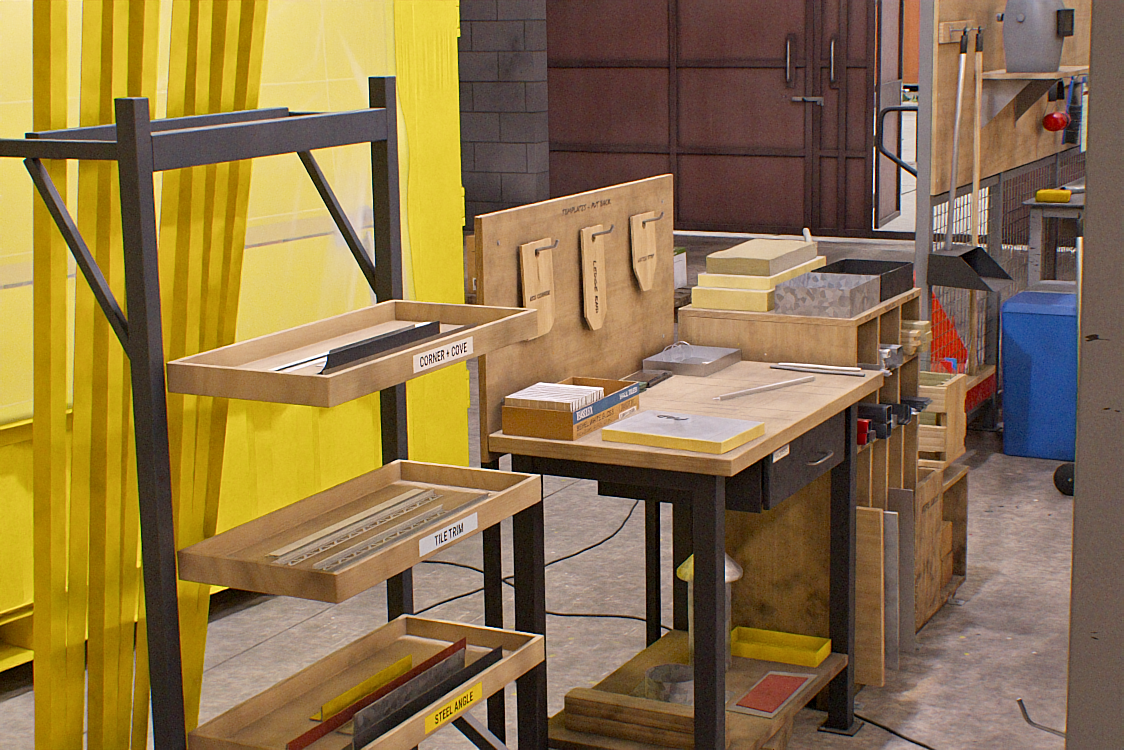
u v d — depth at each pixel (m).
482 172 14.570
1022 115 7.768
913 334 4.962
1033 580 5.830
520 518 4.018
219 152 3.234
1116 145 1.061
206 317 3.756
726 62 13.830
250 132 3.307
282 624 5.551
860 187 13.571
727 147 13.978
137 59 3.425
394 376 3.174
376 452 6.075
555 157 14.638
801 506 4.734
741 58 13.806
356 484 3.665
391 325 3.687
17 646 5.074
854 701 4.870
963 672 5.061
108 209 3.417
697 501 3.820
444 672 3.602
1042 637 5.321
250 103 3.729
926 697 4.888
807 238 7.156
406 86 5.993
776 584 4.803
